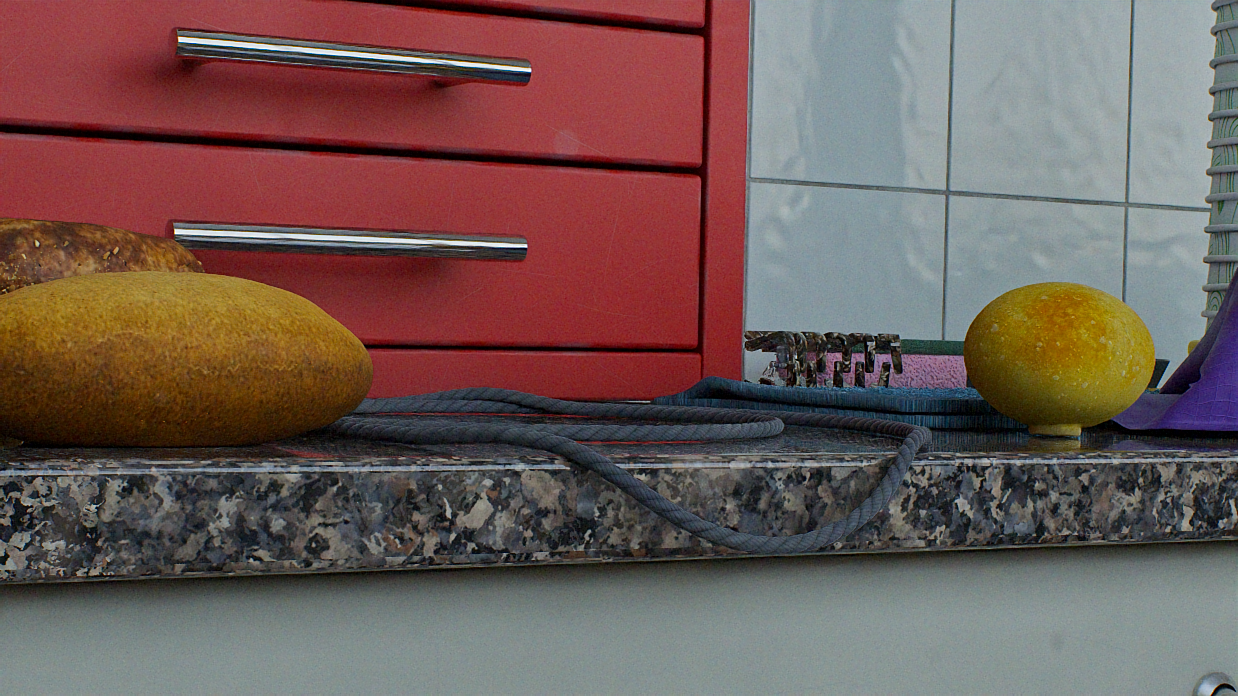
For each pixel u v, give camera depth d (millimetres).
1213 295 1206
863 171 1321
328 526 548
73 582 546
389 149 899
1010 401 754
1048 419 754
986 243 1370
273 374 567
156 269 691
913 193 1341
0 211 817
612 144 948
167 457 533
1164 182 1443
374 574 587
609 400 952
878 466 633
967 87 1359
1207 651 740
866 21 1320
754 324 1284
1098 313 744
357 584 584
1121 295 1427
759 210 1284
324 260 882
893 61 1330
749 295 1282
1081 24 1404
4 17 816
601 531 587
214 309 564
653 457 597
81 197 832
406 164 899
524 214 927
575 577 618
